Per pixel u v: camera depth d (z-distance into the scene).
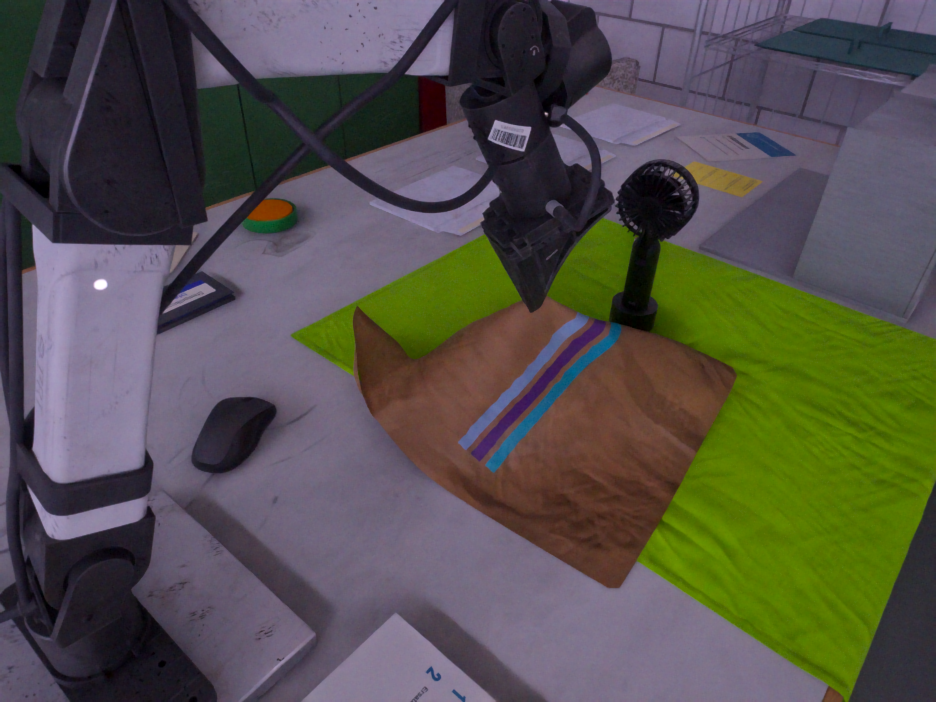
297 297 0.929
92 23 0.288
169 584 0.546
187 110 0.316
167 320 0.853
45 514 0.395
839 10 2.343
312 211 1.146
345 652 0.524
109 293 0.351
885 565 0.599
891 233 0.882
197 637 0.511
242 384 0.777
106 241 0.330
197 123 0.321
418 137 1.452
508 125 0.489
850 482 0.682
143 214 0.325
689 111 1.656
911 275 0.889
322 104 2.360
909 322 0.924
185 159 0.323
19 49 1.622
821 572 0.594
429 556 0.597
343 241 1.063
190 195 0.334
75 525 0.396
